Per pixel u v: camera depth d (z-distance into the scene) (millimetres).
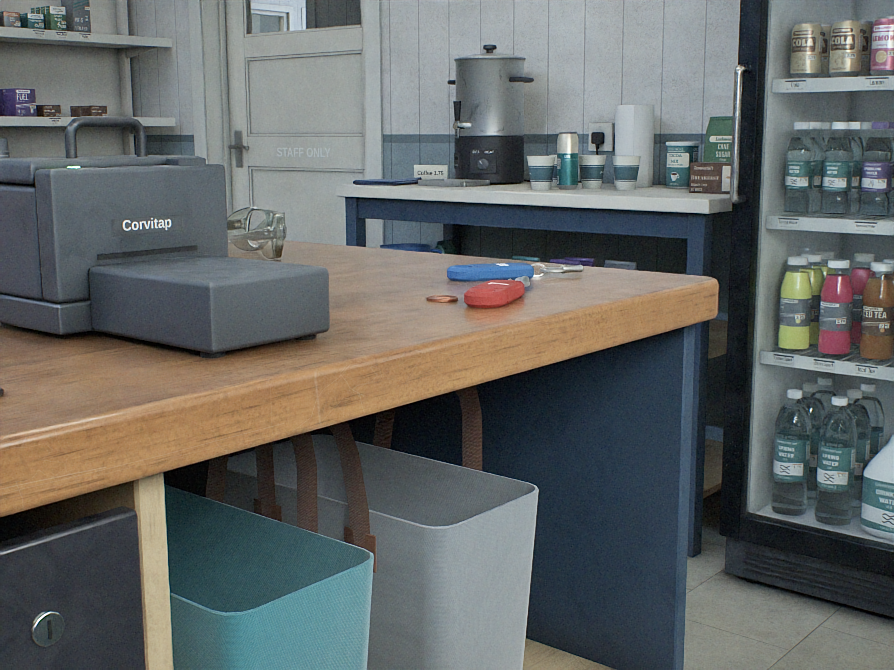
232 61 4656
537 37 3546
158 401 600
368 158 4072
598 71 3421
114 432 575
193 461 618
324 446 1281
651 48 3296
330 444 1278
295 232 4568
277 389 658
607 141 3418
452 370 781
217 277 716
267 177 4632
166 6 4714
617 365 1138
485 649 1052
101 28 4776
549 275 1111
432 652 1009
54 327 772
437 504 1180
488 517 1021
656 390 1112
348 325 830
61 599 565
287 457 1254
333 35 4265
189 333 713
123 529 589
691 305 1042
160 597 639
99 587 581
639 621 1163
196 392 620
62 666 569
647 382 1118
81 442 561
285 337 747
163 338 731
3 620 541
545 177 3071
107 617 587
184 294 711
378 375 724
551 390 1195
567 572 1215
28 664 554
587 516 1187
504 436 1245
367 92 4031
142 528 624
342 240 4401
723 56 3156
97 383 643
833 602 2559
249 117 4645
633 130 3167
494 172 3374
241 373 667
